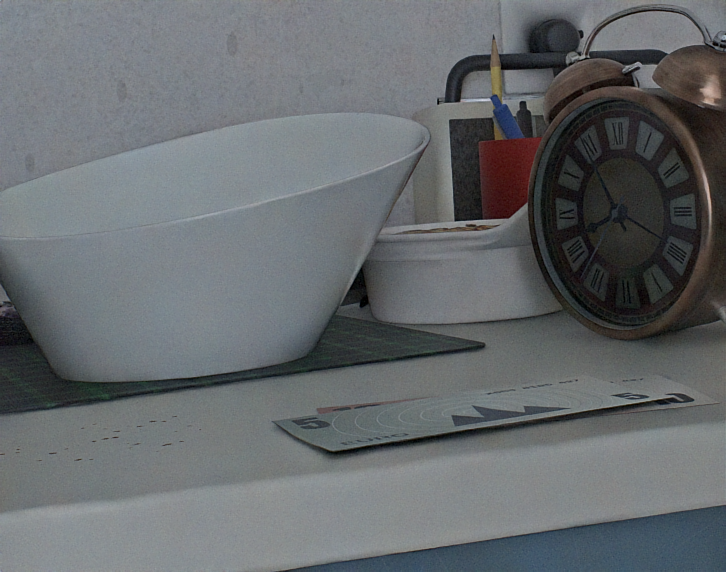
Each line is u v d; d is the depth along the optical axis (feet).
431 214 3.074
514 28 3.562
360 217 1.903
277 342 1.866
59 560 1.148
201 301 1.770
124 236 1.707
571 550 1.433
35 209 2.144
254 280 1.796
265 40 3.390
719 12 3.780
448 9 3.539
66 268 1.737
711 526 1.483
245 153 2.385
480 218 3.032
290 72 3.406
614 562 1.447
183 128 3.320
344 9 3.455
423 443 1.323
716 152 1.891
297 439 1.381
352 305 2.752
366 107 3.462
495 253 2.301
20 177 3.201
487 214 2.802
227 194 2.348
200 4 3.345
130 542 1.166
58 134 3.230
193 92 3.331
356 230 1.913
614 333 1.978
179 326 1.774
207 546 1.186
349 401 1.593
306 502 1.214
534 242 2.098
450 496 1.255
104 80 3.268
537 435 1.329
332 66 3.440
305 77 3.417
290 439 1.383
